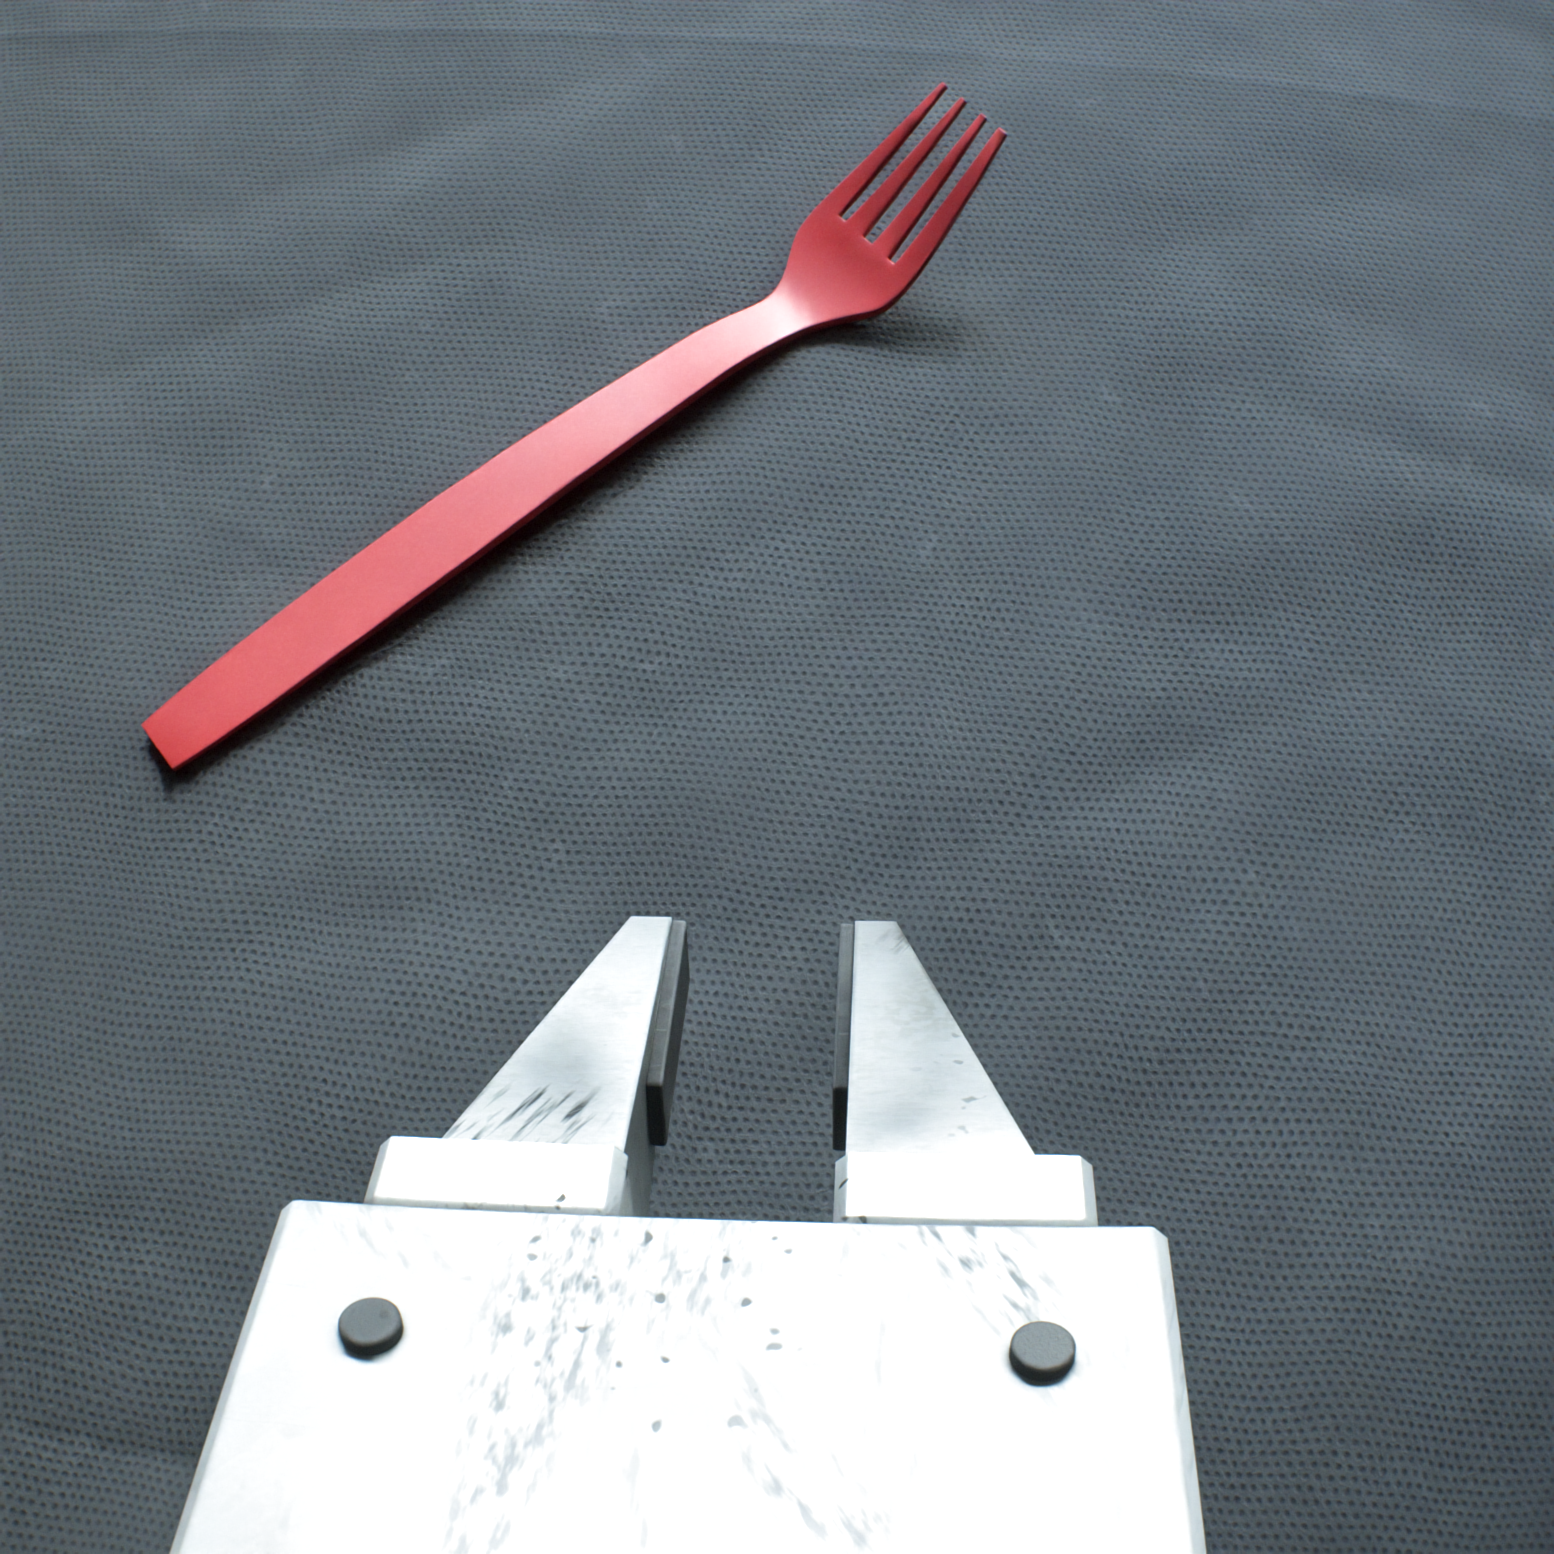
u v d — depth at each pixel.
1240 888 0.320
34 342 0.379
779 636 0.343
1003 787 0.329
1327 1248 0.293
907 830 0.326
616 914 0.321
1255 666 0.337
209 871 0.327
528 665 0.342
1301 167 0.387
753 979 0.316
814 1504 0.152
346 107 0.403
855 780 0.330
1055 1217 0.189
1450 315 0.370
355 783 0.333
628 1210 0.200
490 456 0.361
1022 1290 0.171
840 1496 0.153
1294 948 0.315
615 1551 0.148
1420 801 0.325
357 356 0.373
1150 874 0.321
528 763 0.334
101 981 0.319
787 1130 0.305
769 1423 0.159
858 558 0.349
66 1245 0.300
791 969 0.316
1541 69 0.400
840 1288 0.172
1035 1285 0.172
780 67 0.403
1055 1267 0.174
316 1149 0.306
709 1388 0.163
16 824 0.332
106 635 0.348
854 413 0.363
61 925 0.324
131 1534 0.279
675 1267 0.175
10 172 0.401
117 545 0.356
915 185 0.387
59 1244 0.300
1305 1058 0.307
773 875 0.324
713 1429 0.159
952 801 0.328
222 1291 0.296
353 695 0.341
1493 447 0.356
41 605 0.351
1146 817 0.326
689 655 0.342
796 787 0.330
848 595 0.346
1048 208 0.383
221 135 0.401
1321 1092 0.304
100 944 0.322
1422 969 0.312
